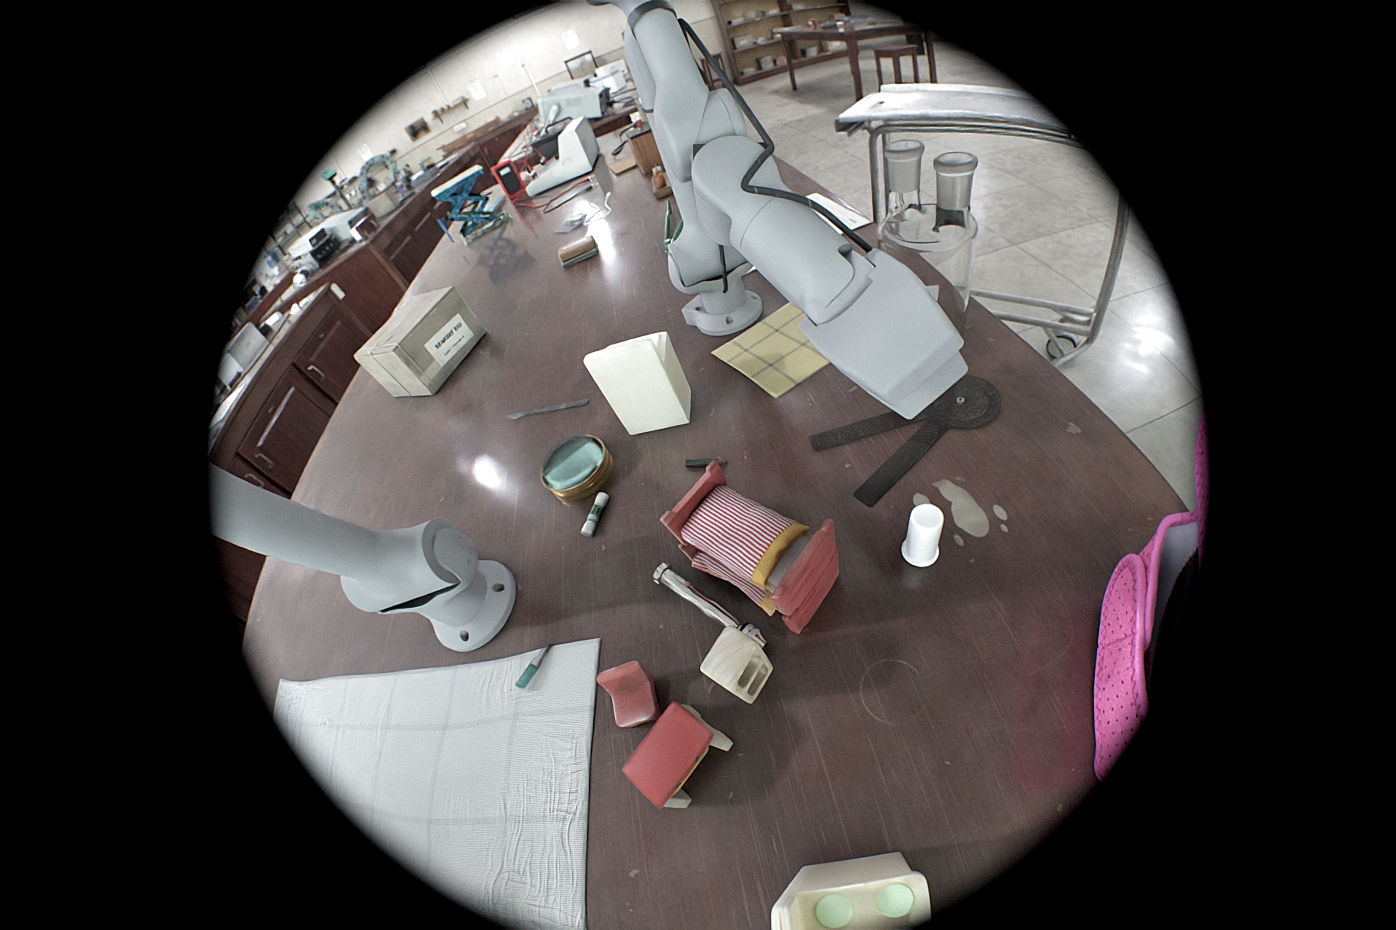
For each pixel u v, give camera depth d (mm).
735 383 572
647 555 450
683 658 374
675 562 435
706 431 534
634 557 453
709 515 358
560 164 1541
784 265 329
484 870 300
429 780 363
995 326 500
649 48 323
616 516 494
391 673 449
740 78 6434
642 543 461
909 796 268
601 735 353
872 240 692
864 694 317
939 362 271
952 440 425
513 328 884
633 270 878
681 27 338
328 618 535
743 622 378
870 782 281
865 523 401
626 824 306
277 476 1635
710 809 298
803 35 4281
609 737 350
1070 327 1233
